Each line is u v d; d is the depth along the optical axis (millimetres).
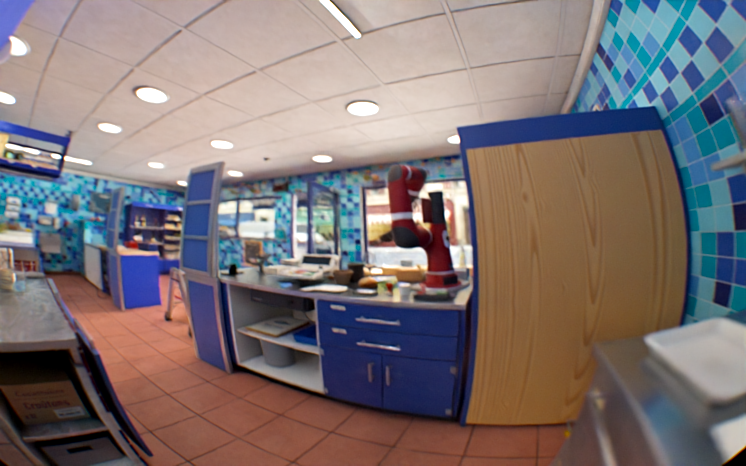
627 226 779
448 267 1272
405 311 1036
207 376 1233
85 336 491
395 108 2306
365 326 1087
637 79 854
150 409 697
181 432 583
